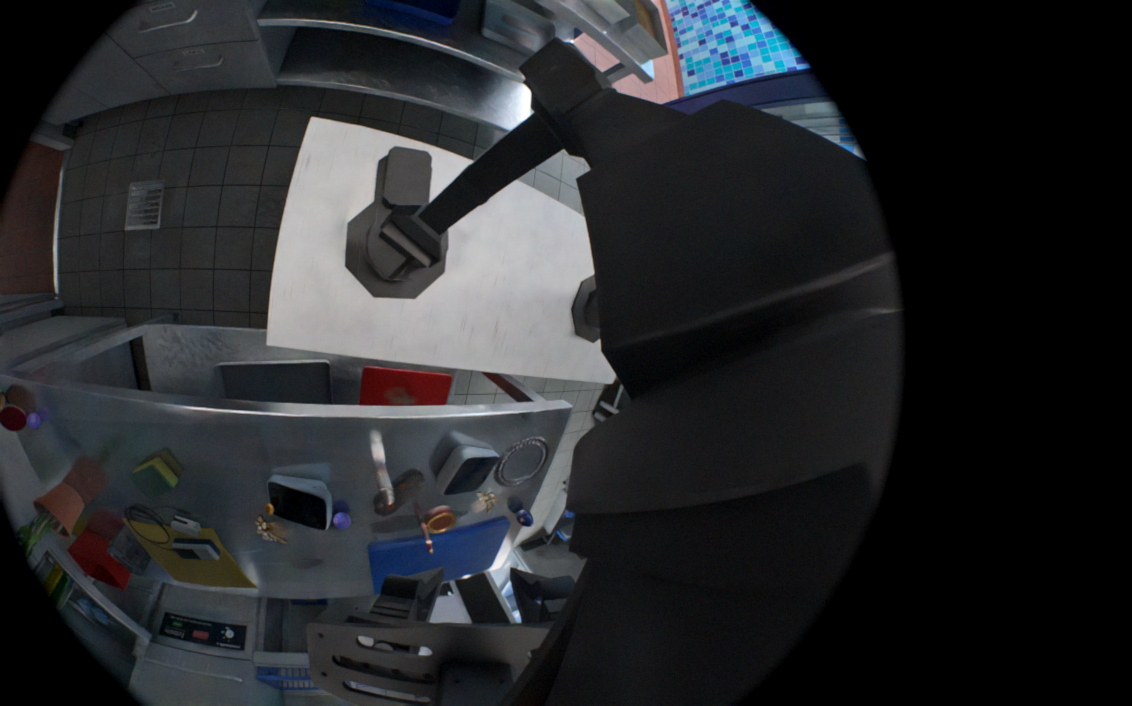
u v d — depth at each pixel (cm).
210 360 83.9
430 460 49.6
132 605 61.3
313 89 81.1
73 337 44.5
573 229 61.1
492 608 121.1
